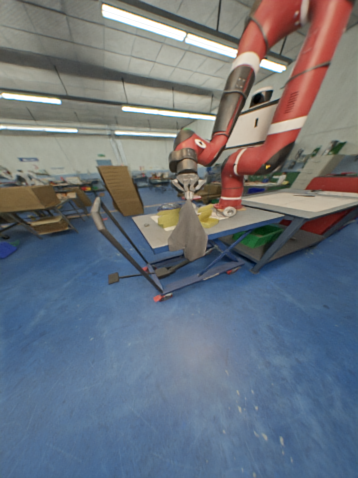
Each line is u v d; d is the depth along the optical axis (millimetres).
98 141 6673
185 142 396
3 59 2695
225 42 2001
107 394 587
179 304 968
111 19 2101
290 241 1361
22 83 3400
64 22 2110
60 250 1771
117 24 2175
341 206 813
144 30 2289
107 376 639
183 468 433
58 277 1292
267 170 539
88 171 7187
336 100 2821
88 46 2513
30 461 456
